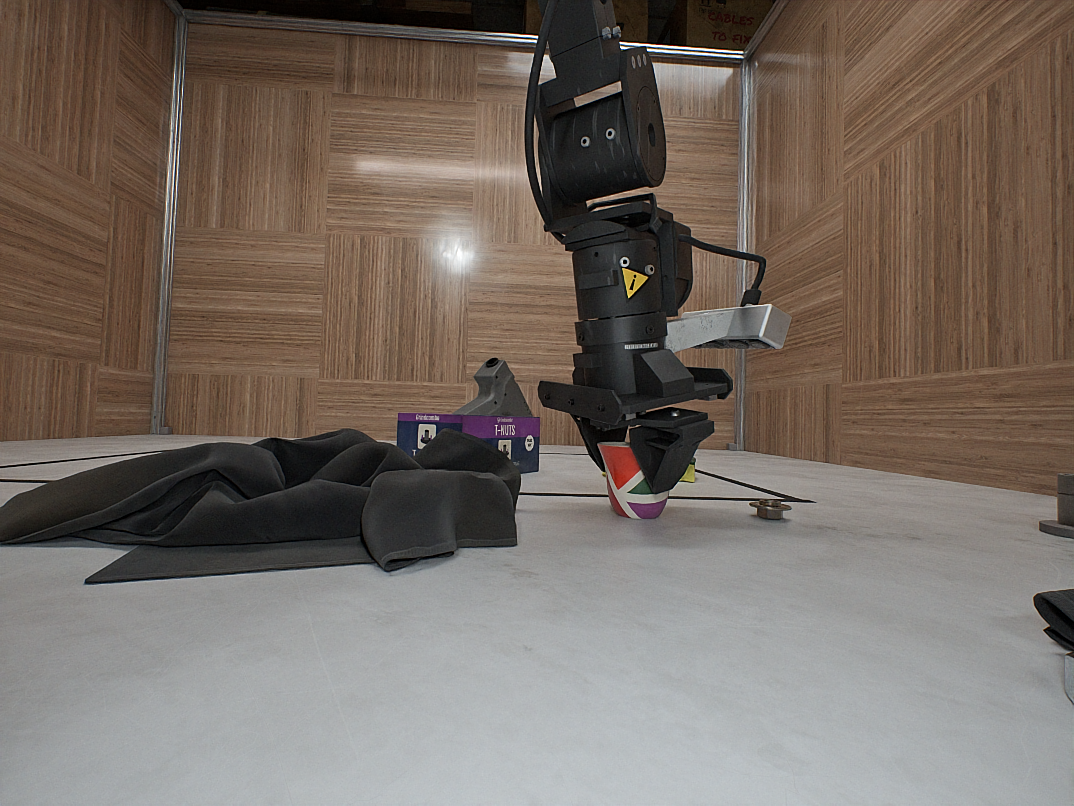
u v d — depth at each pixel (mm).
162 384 1163
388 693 119
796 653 146
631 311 307
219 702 113
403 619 162
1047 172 550
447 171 1237
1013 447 577
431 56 1245
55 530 232
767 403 1133
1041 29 561
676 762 98
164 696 115
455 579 203
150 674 124
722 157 1281
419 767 94
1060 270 533
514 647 145
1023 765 100
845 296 878
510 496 282
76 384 955
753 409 1197
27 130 843
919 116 729
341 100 1228
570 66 285
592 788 90
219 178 1203
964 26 659
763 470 726
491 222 1239
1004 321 592
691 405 1252
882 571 233
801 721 113
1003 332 593
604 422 299
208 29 1214
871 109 829
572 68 285
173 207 1181
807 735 108
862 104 851
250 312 1196
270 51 1221
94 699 113
